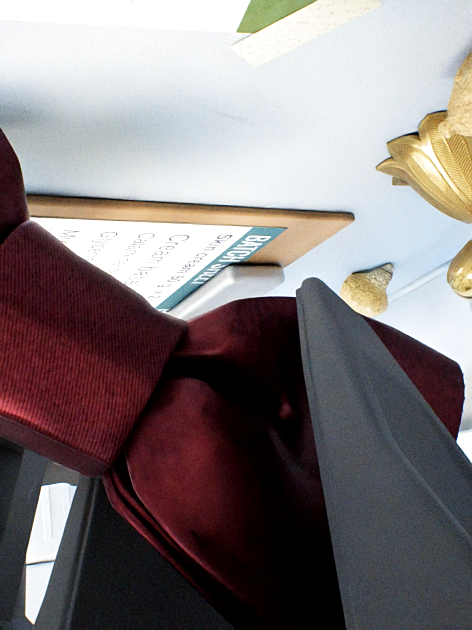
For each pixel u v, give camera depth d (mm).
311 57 248
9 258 81
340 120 293
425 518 60
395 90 277
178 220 355
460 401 109
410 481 63
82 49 226
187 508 82
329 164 331
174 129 281
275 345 91
